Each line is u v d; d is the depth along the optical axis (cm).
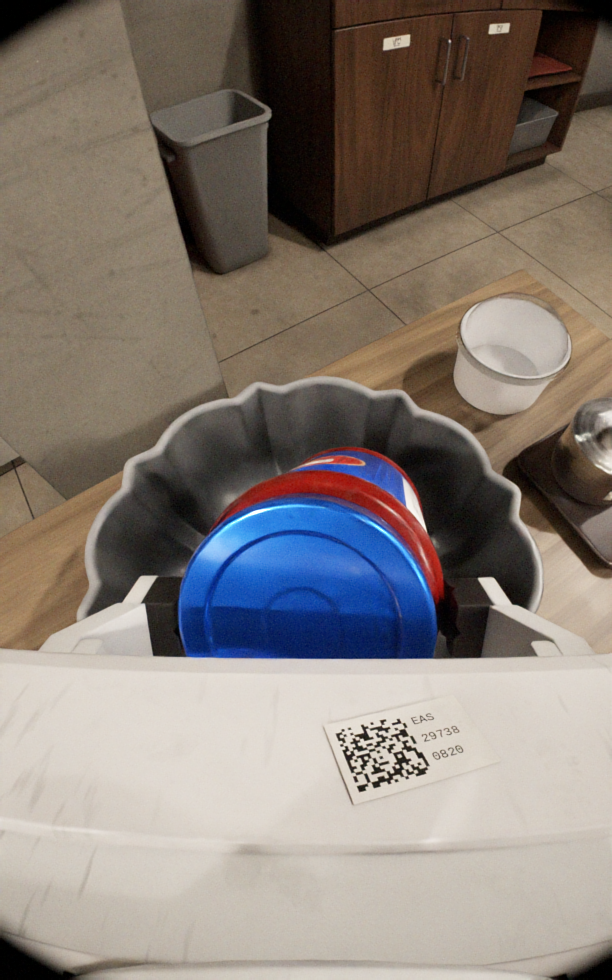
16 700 7.7
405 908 5.1
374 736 7.3
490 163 167.6
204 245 151.4
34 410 58.1
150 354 62.4
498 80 138.5
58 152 38.4
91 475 73.2
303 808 6.2
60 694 8.0
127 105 38.5
